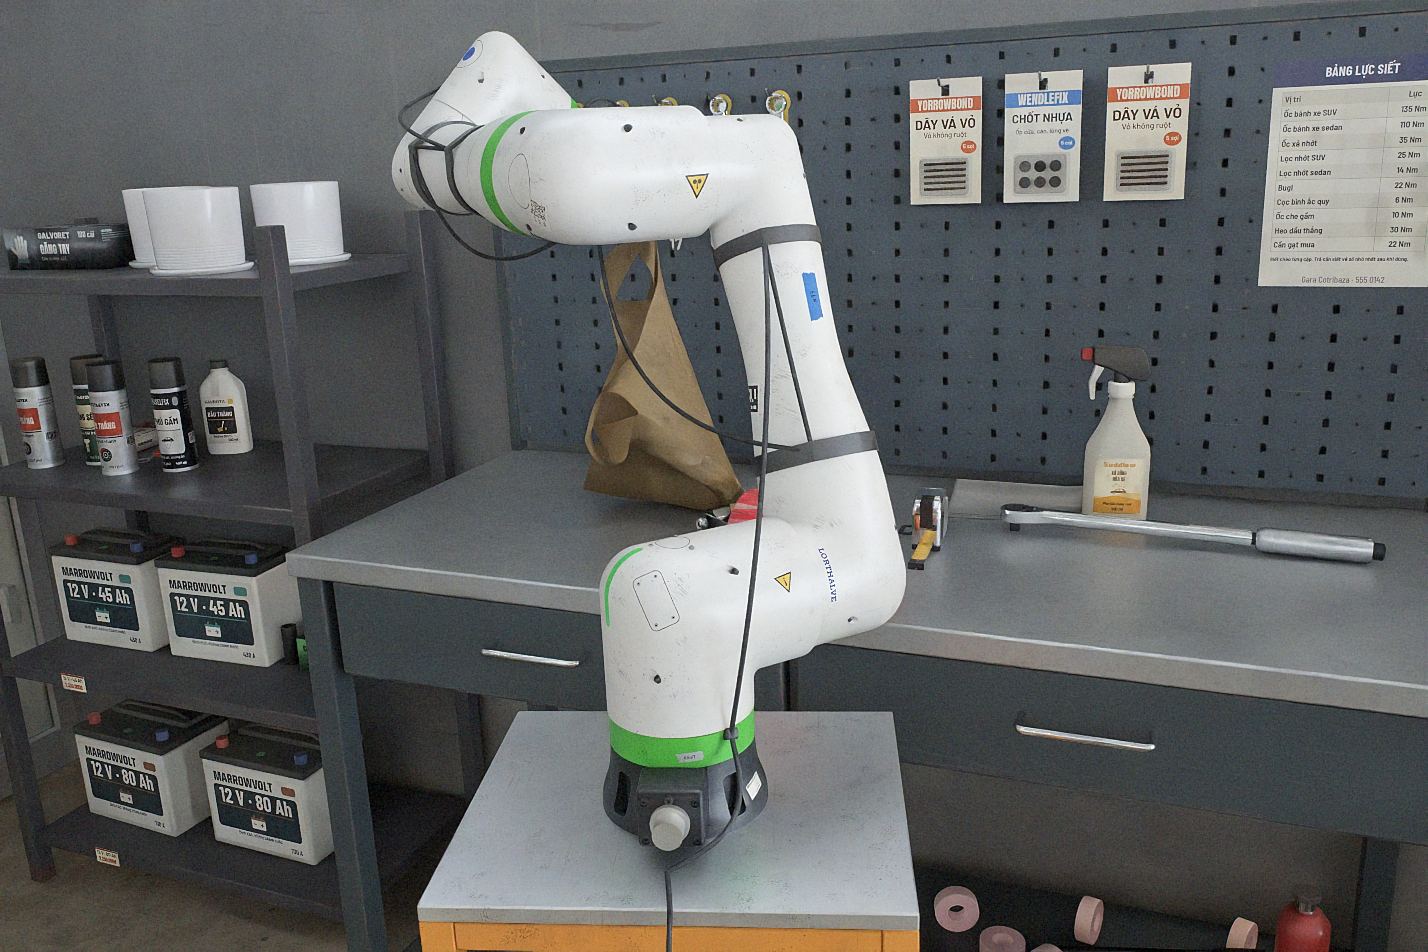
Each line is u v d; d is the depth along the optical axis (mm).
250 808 2363
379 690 2235
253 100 2351
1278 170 1641
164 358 2262
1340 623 1322
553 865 1040
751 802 1094
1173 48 1709
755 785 1105
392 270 2191
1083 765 1339
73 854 2629
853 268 1908
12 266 2265
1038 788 2079
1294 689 1218
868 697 1421
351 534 1784
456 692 2449
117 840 2452
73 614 2468
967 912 1925
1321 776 1241
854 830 1073
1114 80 1647
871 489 1139
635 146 1078
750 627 1055
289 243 2099
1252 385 1725
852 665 1419
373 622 1695
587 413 2166
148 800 2457
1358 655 1242
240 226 2054
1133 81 1638
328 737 1782
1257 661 1238
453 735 2571
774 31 1923
